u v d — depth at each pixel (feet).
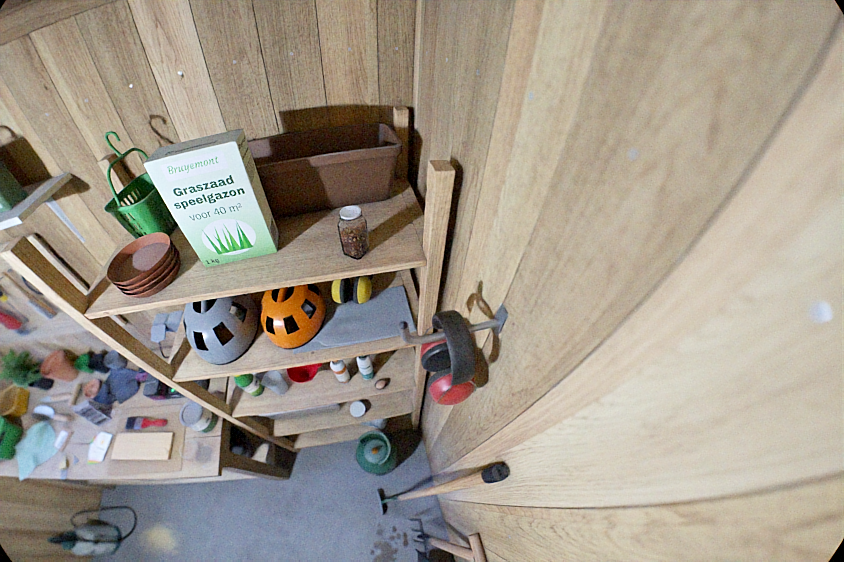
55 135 1.369
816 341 0.223
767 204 0.277
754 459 0.296
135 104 1.521
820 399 0.212
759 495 0.276
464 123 1.318
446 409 2.789
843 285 0.189
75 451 2.346
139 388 3.146
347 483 4.924
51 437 2.350
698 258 0.406
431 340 1.239
